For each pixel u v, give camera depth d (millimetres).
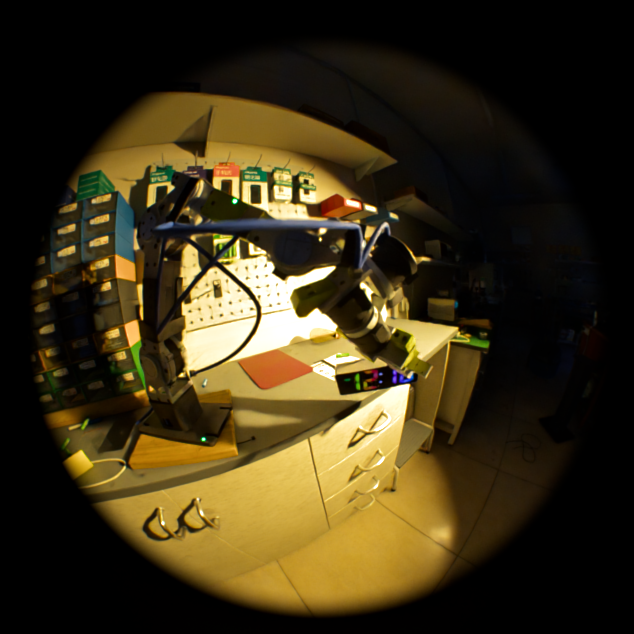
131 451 205
